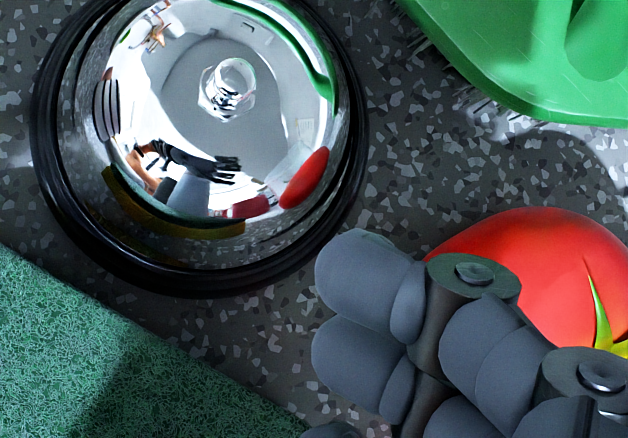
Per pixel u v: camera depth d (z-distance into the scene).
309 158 0.221
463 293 0.119
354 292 0.126
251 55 0.216
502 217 0.238
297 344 0.263
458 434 0.126
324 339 0.140
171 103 0.212
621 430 0.100
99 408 0.220
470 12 0.241
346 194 0.257
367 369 0.136
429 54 0.276
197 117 0.212
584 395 0.101
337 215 0.257
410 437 0.135
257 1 0.221
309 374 0.263
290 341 0.262
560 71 0.245
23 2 0.254
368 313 0.126
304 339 0.263
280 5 0.224
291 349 0.262
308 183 0.224
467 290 0.120
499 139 0.279
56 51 0.247
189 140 0.212
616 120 0.249
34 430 0.217
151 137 0.212
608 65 0.237
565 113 0.246
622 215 0.285
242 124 0.214
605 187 0.285
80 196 0.238
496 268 0.126
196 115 0.212
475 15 0.241
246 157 0.214
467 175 0.276
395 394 0.134
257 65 0.216
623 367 0.108
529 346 0.110
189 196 0.215
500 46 0.242
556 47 0.245
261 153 0.215
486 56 0.241
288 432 0.228
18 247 0.250
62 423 0.218
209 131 0.213
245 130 0.214
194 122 0.212
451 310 0.120
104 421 0.220
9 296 0.218
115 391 0.221
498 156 0.278
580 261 0.219
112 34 0.219
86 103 0.220
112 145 0.215
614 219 0.284
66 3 0.257
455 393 0.130
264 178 0.217
